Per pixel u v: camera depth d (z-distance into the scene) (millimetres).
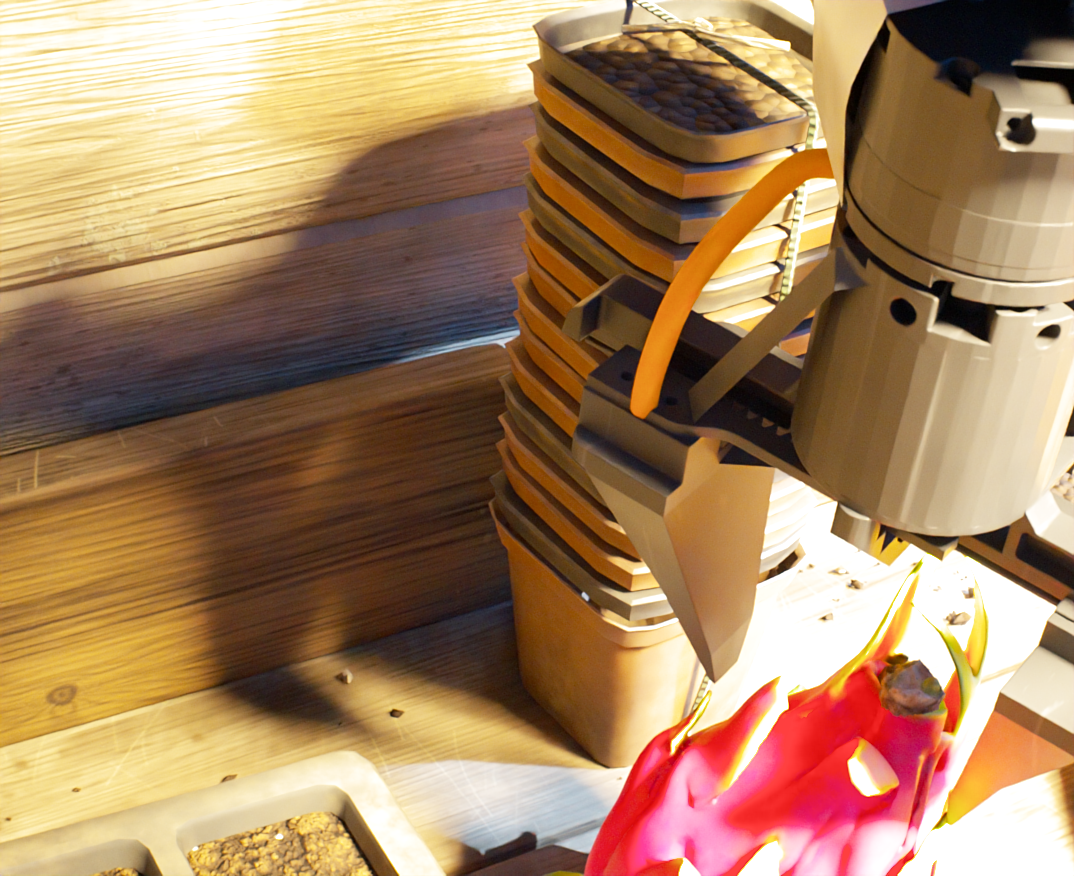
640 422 472
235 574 609
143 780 592
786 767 505
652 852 506
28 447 585
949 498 432
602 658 599
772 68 556
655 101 529
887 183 399
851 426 431
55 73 531
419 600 657
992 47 387
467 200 636
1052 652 448
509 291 659
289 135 583
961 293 401
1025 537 455
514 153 632
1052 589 452
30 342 568
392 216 622
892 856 501
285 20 564
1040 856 616
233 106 568
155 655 607
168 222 575
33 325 566
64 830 505
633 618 579
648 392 465
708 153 506
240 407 599
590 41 556
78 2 525
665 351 456
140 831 508
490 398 631
